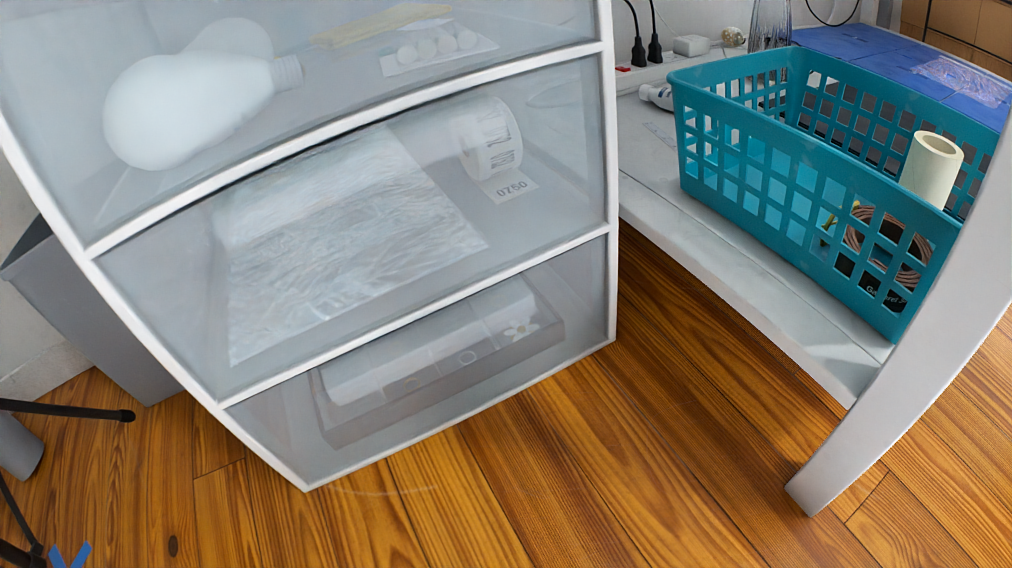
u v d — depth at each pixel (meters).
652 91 0.613
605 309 0.505
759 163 0.328
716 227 0.407
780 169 0.459
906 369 0.207
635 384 0.492
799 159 0.286
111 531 0.406
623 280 0.614
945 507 0.292
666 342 0.526
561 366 0.518
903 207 0.218
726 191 0.441
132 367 0.505
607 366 0.516
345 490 0.444
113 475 0.472
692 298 0.569
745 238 0.390
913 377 0.203
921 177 0.304
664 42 0.859
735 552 0.336
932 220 0.200
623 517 0.385
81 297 0.410
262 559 0.387
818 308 0.316
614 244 0.436
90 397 0.592
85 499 0.441
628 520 0.382
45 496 0.440
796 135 0.273
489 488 0.429
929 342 0.187
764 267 0.359
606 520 0.386
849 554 0.300
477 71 0.279
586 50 0.299
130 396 0.584
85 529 0.404
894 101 0.347
